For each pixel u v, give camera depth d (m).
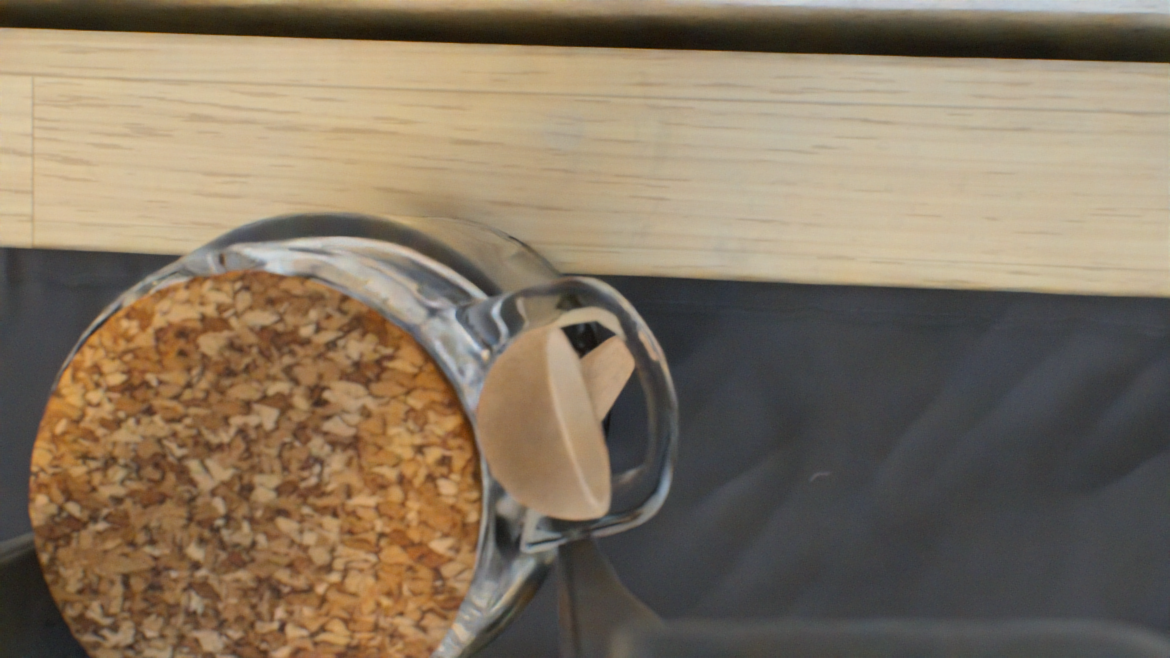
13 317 0.230
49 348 0.230
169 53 0.224
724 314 0.218
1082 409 0.213
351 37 0.275
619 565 0.223
